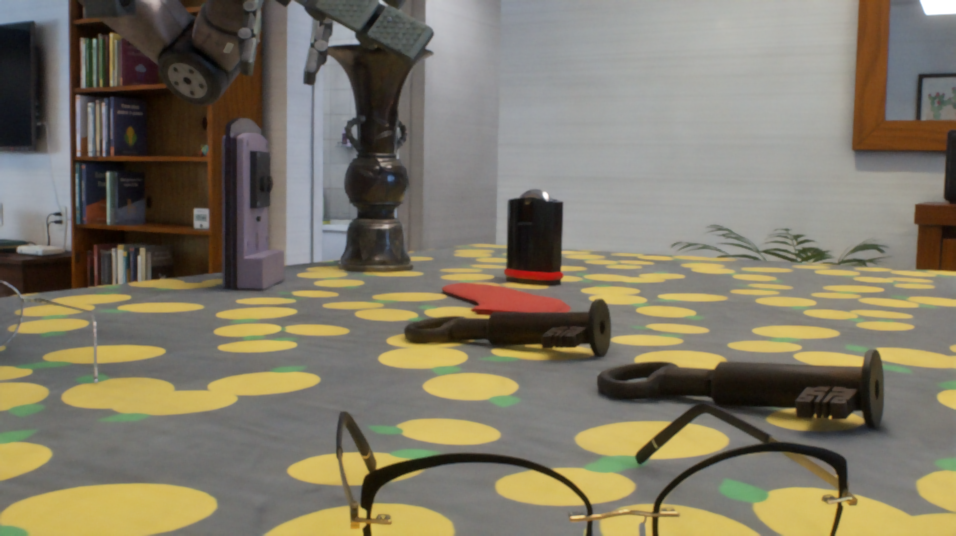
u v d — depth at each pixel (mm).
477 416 455
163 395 483
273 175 4023
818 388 445
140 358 576
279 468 368
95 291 886
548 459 388
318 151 4303
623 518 321
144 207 4234
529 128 3435
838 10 2901
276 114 3991
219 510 320
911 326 769
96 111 4102
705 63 3112
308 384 516
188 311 773
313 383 519
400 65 1100
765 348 655
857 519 323
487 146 5734
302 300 855
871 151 2887
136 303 813
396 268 1118
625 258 1376
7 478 346
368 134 1115
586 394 506
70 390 488
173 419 436
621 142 3272
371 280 1026
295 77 3997
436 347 635
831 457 247
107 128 4062
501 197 3510
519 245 1019
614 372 523
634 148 3251
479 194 5684
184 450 388
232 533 300
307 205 4122
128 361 566
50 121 4692
